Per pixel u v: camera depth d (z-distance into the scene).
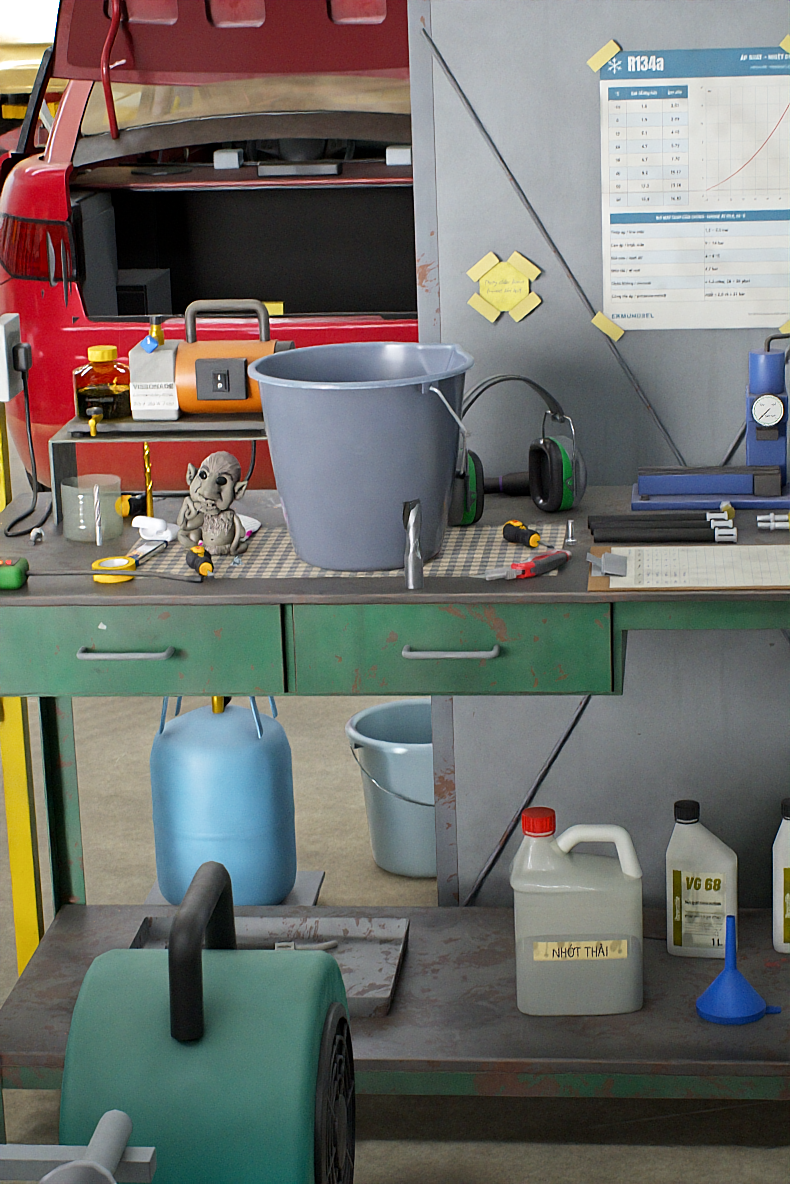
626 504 4.022
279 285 7.444
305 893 4.742
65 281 6.773
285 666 3.773
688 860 4.050
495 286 4.145
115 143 7.012
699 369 4.154
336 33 7.023
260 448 6.702
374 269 7.395
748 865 4.359
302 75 7.114
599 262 4.127
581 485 3.967
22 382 4.206
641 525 3.832
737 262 4.097
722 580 3.577
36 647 3.665
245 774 4.540
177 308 7.501
